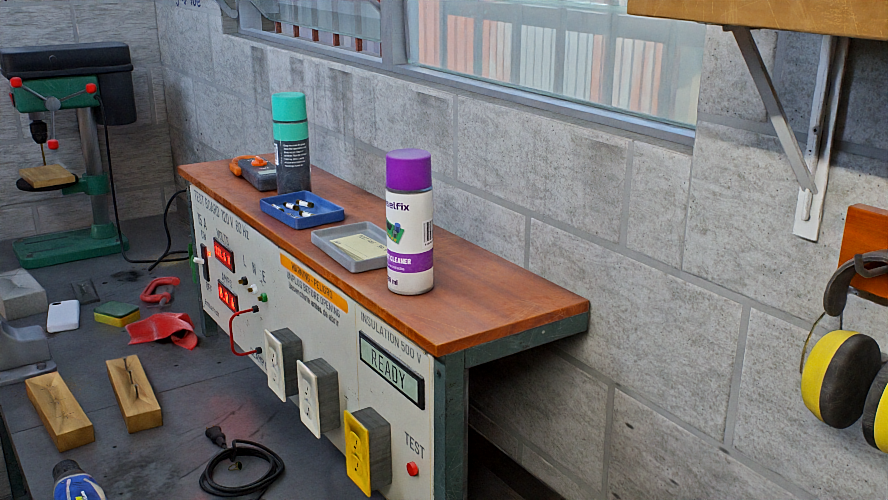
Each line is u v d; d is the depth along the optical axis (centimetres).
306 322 146.0
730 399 103.4
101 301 222.1
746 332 99.4
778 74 89.3
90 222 279.9
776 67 89.4
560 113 125.7
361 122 169.4
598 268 118.6
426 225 118.8
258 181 169.0
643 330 113.5
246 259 166.1
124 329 206.4
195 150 265.6
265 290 160.4
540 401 136.7
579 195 119.1
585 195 118.0
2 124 257.1
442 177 148.3
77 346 197.9
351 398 136.1
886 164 81.3
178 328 196.4
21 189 241.4
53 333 204.2
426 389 114.1
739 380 101.7
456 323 112.7
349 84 170.6
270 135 211.0
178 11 252.7
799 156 83.6
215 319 192.4
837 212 86.5
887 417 77.1
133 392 170.5
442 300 119.8
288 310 152.2
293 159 161.6
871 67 80.7
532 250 130.5
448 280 126.7
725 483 106.6
